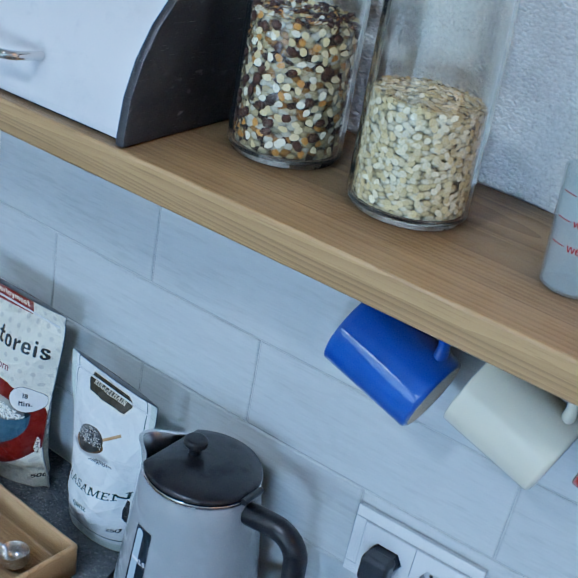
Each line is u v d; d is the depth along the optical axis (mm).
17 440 1241
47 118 847
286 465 1100
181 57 822
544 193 846
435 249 737
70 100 837
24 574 1076
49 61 843
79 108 832
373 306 707
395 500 1025
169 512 982
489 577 984
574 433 818
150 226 1115
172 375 1162
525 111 834
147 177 796
